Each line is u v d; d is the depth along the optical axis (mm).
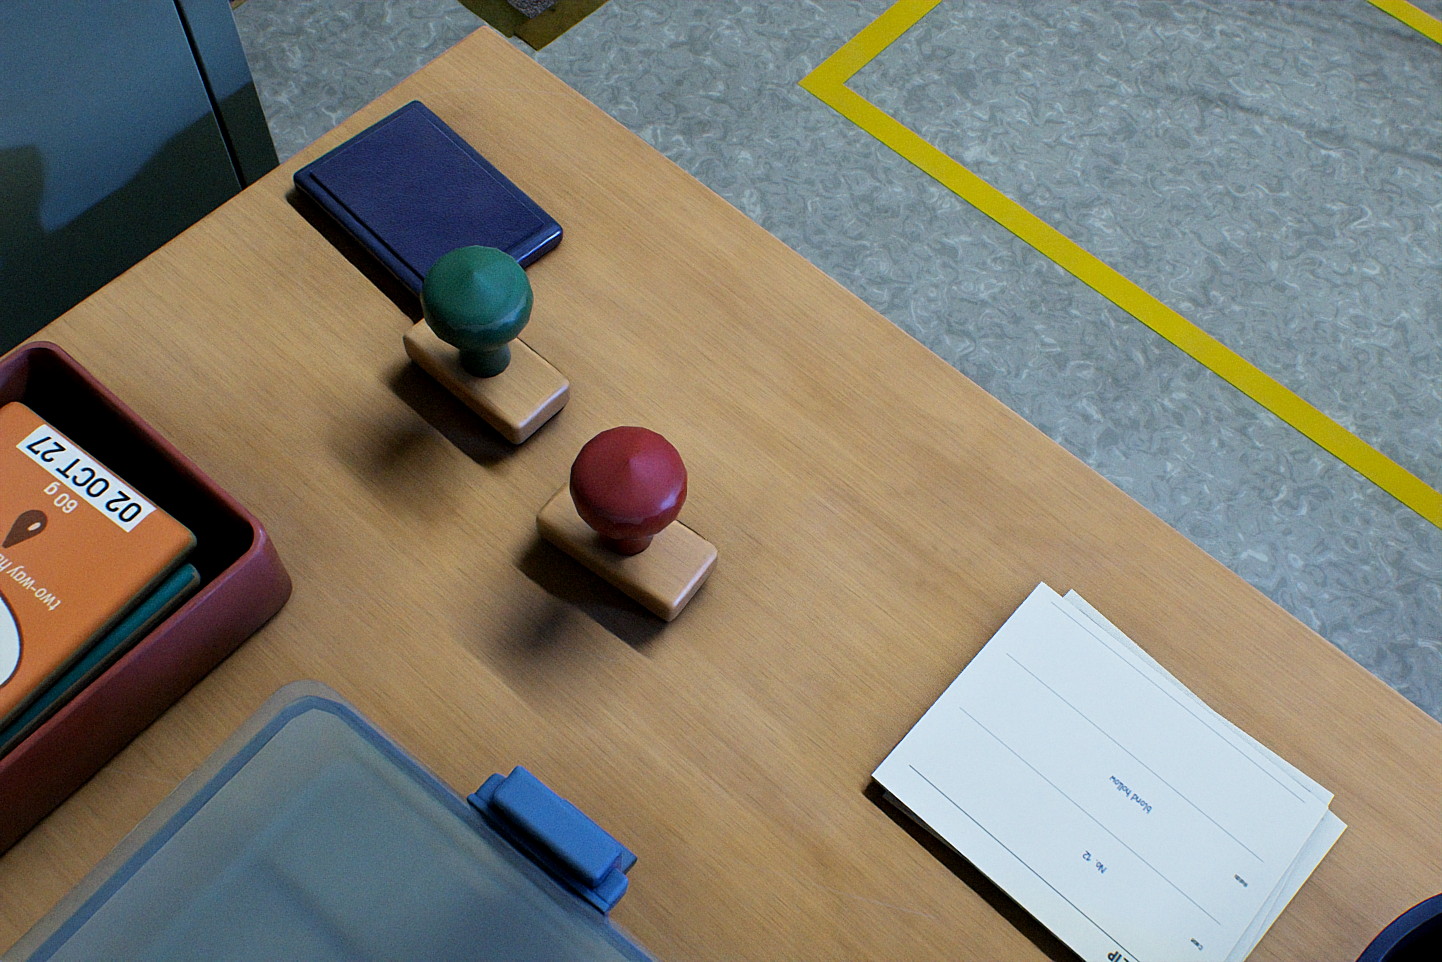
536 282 465
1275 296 1593
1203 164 1680
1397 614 1410
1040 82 1720
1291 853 389
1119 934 374
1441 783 410
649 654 406
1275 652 425
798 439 446
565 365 451
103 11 425
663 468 370
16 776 341
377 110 494
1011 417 457
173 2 444
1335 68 1780
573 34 1687
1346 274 1618
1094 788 393
